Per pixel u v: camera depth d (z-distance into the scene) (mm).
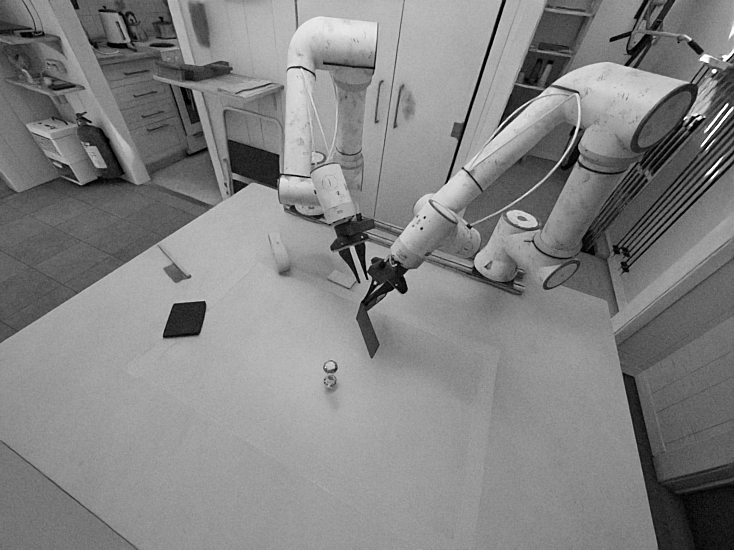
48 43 1905
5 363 730
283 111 1558
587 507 618
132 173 2516
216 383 737
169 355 779
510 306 998
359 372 788
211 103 1724
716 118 1793
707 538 1108
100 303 875
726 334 1253
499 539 571
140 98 2420
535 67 3030
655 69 2840
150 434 648
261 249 1097
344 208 725
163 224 2244
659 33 2153
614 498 634
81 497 565
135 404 688
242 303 916
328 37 756
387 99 1305
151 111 2530
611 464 680
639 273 1946
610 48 2957
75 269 1865
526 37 990
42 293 1719
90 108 2229
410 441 680
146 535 535
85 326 818
